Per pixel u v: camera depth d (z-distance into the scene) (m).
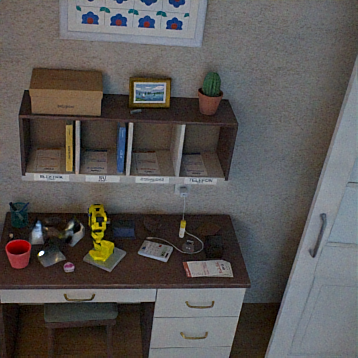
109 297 2.557
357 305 2.739
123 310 3.356
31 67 2.419
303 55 2.531
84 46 2.392
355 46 2.534
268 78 2.578
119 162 2.492
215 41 2.445
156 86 2.429
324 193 2.345
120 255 2.620
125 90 2.532
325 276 2.620
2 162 2.676
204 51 2.466
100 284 2.477
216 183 2.596
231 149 2.496
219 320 2.735
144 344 3.046
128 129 2.424
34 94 2.251
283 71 2.566
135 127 2.642
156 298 2.596
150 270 2.584
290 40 2.482
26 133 2.455
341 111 2.152
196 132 2.696
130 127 2.376
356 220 2.451
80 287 2.470
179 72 2.511
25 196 2.805
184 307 2.653
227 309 2.695
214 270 2.621
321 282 2.652
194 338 2.731
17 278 2.453
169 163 2.635
